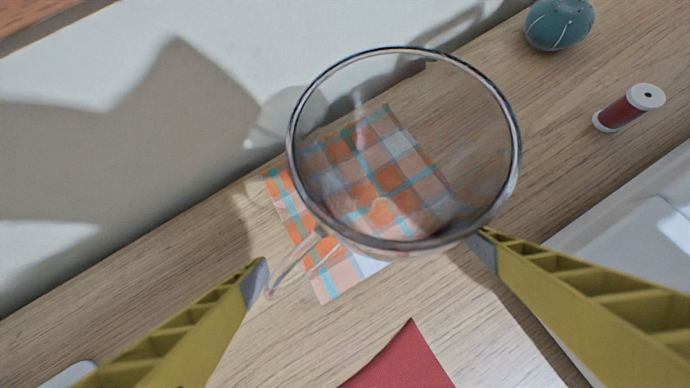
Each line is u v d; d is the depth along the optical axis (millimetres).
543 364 193
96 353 228
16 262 220
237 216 258
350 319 216
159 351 70
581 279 64
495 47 296
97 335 233
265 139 268
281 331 218
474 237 103
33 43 120
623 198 190
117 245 276
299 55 206
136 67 151
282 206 252
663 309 53
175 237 257
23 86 130
